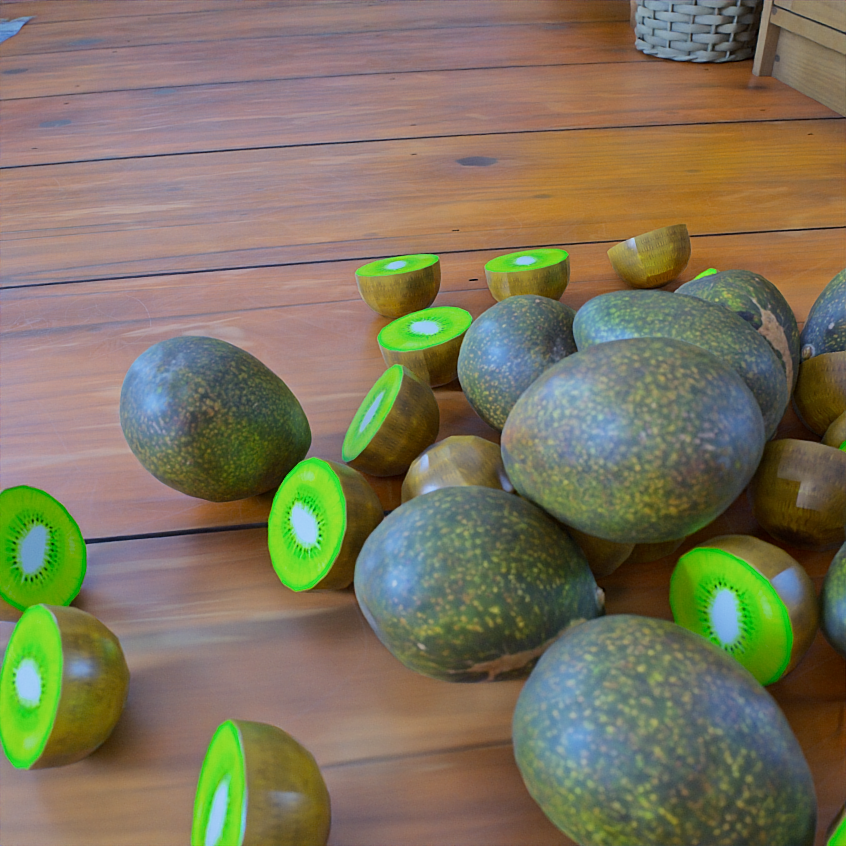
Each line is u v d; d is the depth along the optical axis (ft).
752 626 0.966
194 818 0.864
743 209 2.253
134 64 3.845
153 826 0.894
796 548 1.178
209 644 1.098
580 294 1.867
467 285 1.914
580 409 0.883
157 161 2.689
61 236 2.212
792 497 1.117
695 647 0.785
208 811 0.824
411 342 1.494
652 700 0.734
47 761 0.880
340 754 0.963
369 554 0.947
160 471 1.169
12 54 4.164
